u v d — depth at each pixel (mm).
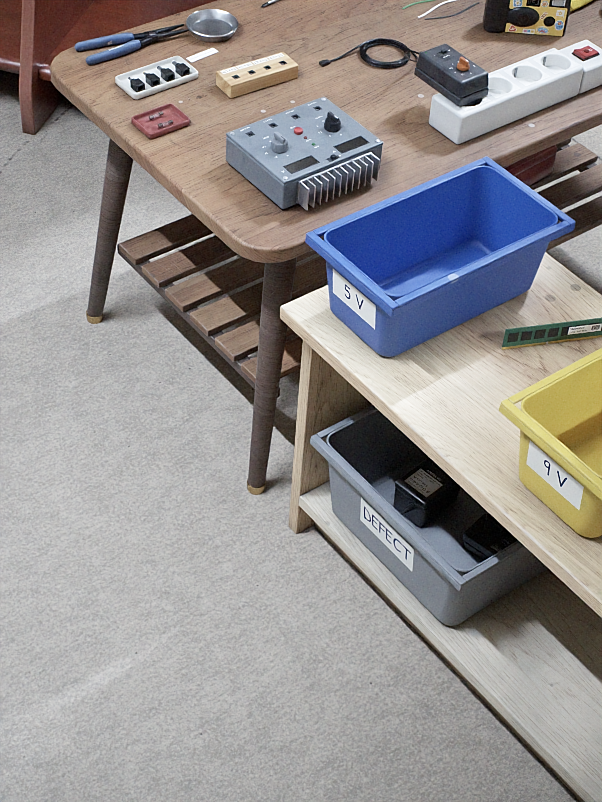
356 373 1610
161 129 1817
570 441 1544
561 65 1936
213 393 2146
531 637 1768
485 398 1594
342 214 1730
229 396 2143
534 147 1867
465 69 1819
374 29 2032
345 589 1903
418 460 1959
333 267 1617
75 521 1958
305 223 1714
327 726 1754
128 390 2140
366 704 1779
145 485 2011
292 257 1696
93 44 1948
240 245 1685
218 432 2090
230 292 2309
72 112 2636
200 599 1878
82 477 2015
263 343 1862
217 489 2013
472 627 1774
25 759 1700
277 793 1687
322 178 1719
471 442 1545
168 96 1886
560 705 1701
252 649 1827
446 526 1882
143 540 1942
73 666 1795
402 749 1738
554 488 1451
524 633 1772
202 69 1935
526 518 1474
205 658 1814
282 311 1684
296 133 1764
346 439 1837
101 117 1846
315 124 1782
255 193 1749
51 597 1867
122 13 2668
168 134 1826
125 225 2414
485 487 1501
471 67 1828
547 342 1665
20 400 2113
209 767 1706
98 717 1745
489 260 1596
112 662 1802
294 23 2031
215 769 1704
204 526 1965
